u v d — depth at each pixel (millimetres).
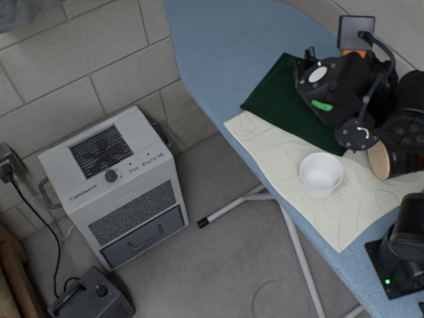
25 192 1635
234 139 947
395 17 1088
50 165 1398
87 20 1286
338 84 505
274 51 1071
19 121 1400
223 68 1049
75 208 1319
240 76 1034
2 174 1437
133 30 1400
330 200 864
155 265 1737
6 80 1275
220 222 1819
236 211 1842
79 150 1426
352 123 556
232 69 1046
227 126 962
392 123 498
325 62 546
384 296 768
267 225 1805
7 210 1648
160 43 1497
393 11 1084
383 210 849
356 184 880
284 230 1792
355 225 836
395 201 858
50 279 1723
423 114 482
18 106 1360
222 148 2002
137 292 1686
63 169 1389
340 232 830
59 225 1838
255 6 1155
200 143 2020
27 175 1581
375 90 537
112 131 1503
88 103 1506
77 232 1819
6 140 1423
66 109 1472
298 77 655
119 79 1508
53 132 1510
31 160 1542
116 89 1532
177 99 1742
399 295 763
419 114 482
